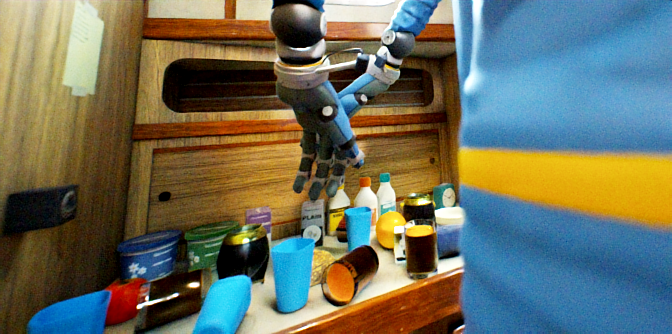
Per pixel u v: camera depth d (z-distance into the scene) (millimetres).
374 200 884
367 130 1029
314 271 590
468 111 171
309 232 774
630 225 96
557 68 130
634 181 94
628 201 95
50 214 389
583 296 108
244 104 1199
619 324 98
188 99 1162
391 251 714
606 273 103
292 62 469
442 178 1141
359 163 626
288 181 890
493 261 147
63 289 488
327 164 635
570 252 113
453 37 990
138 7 756
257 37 849
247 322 475
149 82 769
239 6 862
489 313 153
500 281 140
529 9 151
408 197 774
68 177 494
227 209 807
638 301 96
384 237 711
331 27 901
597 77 109
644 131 93
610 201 99
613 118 102
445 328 527
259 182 854
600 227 102
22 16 392
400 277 587
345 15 933
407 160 1100
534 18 148
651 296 93
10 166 378
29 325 335
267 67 1203
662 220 88
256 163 858
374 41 953
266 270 656
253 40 862
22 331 404
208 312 421
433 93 1191
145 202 727
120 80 669
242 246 557
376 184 1028
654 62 96
